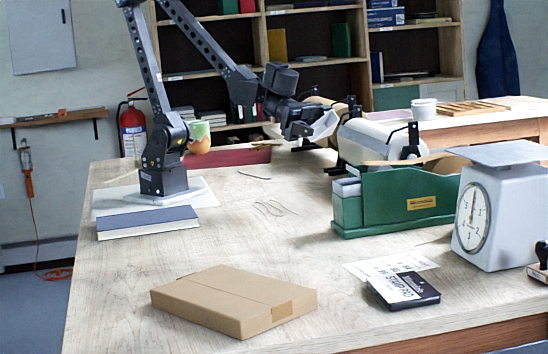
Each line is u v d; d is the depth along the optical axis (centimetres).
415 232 150.5
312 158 239.8
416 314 109.7
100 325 116.4
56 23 422.5
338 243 148.2
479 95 486.0
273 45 441.2
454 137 303.7
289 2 455.7
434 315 108.7
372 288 117.9
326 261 138.0
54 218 452.6
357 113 209.5
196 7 445.8
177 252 152.0
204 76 420.6
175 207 180.8
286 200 187.4
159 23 410.9
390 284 118.8
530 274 118.5
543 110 304.6
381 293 115.4
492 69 476.4
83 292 132.5
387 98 443.3
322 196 188.1
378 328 107.2
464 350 116.4
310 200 185.2
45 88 438.4
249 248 150.4
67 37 425.1
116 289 132.7
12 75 433.4
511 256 123.5
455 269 126.9
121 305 124.5
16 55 421.3
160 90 196.9
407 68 477.0
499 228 122.1
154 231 168.1
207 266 141.4
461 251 132.6
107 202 203.4
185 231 167.3
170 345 106.9
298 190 197.1
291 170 223.9
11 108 436.6
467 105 322.1
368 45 434.8
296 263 138.5
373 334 107.2
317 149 255.2
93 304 126.0
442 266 129.1
